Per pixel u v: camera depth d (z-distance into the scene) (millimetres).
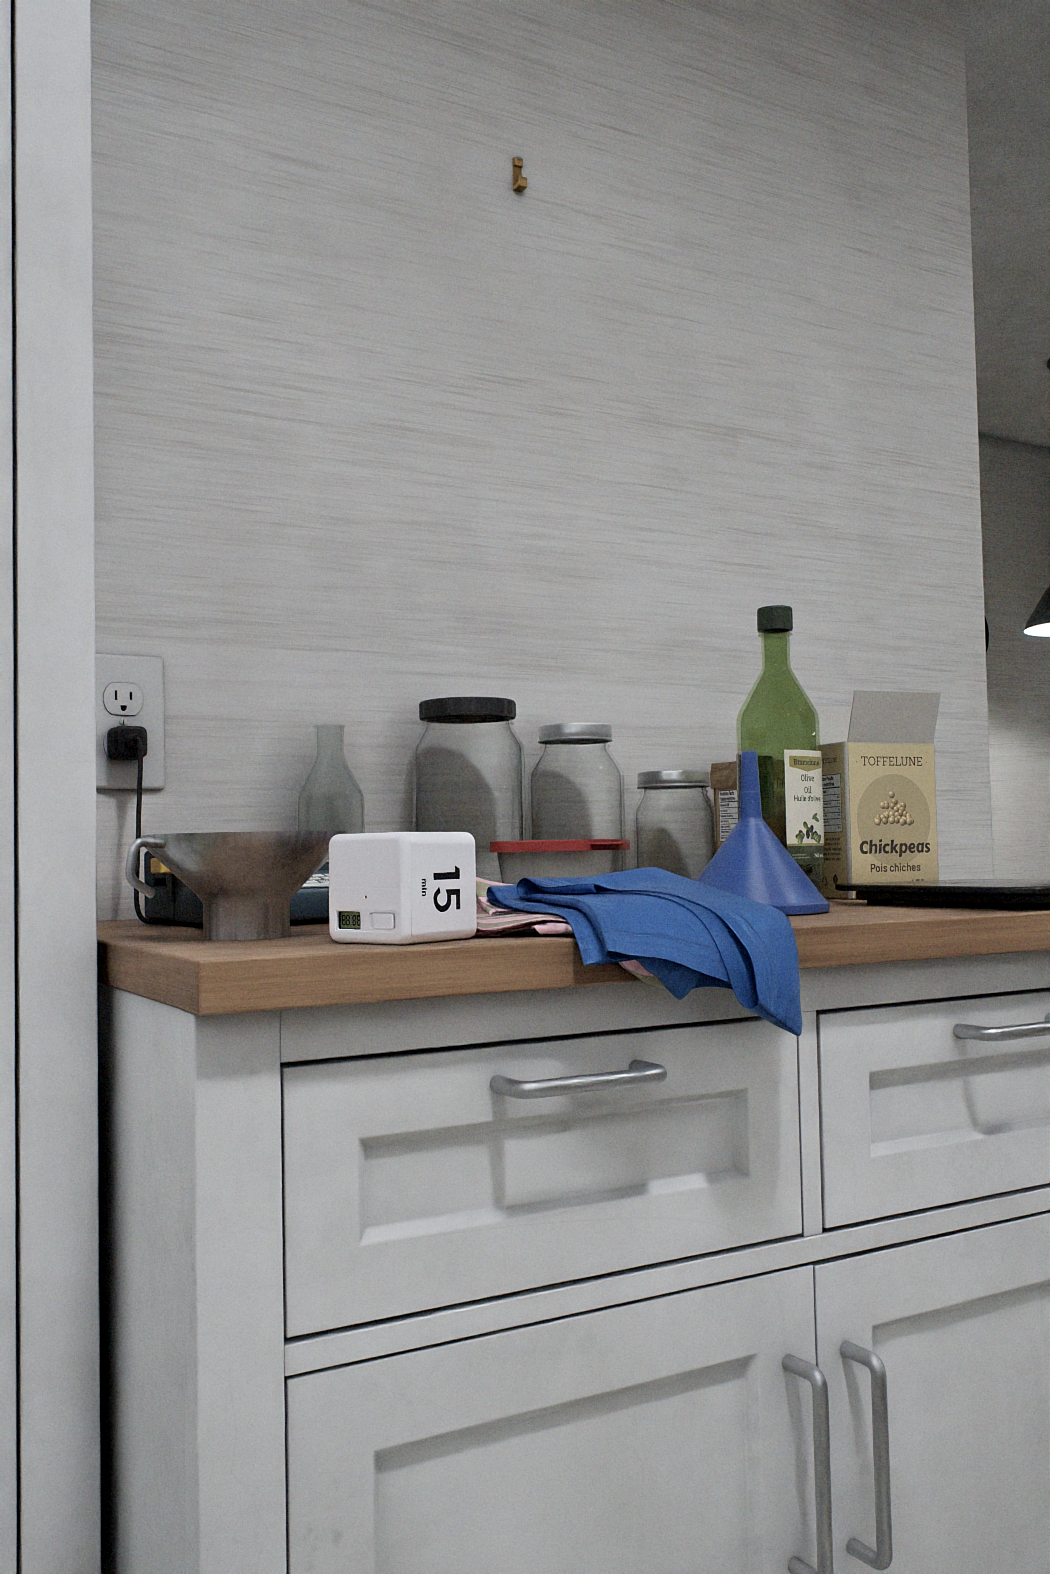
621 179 1457
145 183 1200
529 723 1368
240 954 707
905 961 937
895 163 1664
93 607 848
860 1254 909
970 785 1677
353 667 1276
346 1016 732
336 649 1269
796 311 1572
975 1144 964
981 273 3305
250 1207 699
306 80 1281
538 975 769
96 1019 837
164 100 1212
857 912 1026
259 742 1227
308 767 1249
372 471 1296
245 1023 702
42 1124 818
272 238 1257
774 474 1544
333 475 1275
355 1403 725
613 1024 816
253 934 834
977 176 2825
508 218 1384
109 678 1158
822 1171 895
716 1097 860
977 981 971
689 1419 840
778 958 823
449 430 1339
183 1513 707
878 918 934
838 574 1585
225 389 1227
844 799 1277
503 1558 772
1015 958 992
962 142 1725
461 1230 761
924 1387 938
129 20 1200
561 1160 803
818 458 1578
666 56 1495
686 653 1470
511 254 1384
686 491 1481
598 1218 806
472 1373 760
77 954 833
